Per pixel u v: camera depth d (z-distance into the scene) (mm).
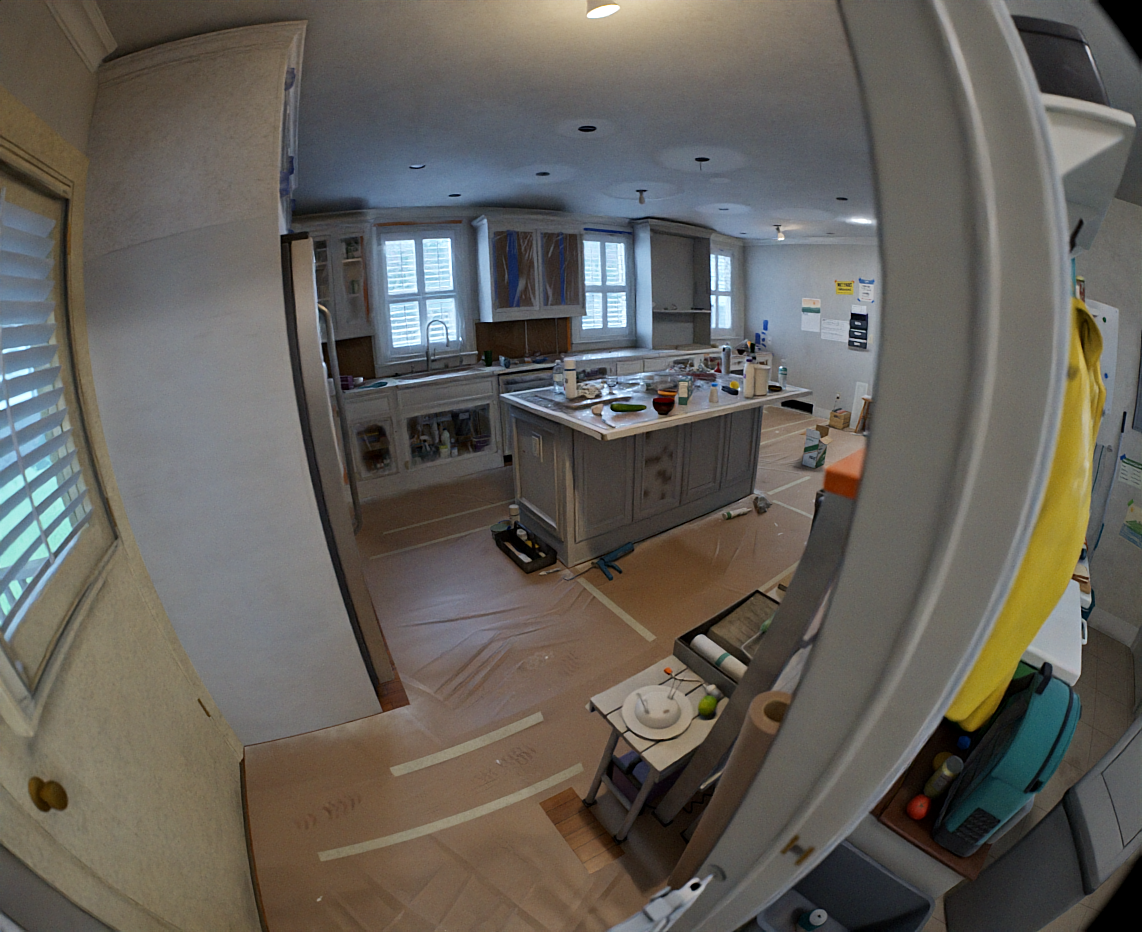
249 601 1232
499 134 2132
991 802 366
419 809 1176
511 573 2587
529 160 2652
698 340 5882
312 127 1610
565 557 2617
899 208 193
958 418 194
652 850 1004
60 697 413
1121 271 665
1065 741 272
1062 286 116
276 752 1316
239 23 665
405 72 1293
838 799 285
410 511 3430
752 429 3188
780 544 2659
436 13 921
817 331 5316
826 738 305
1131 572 786
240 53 734
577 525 2558
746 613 1306
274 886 778
